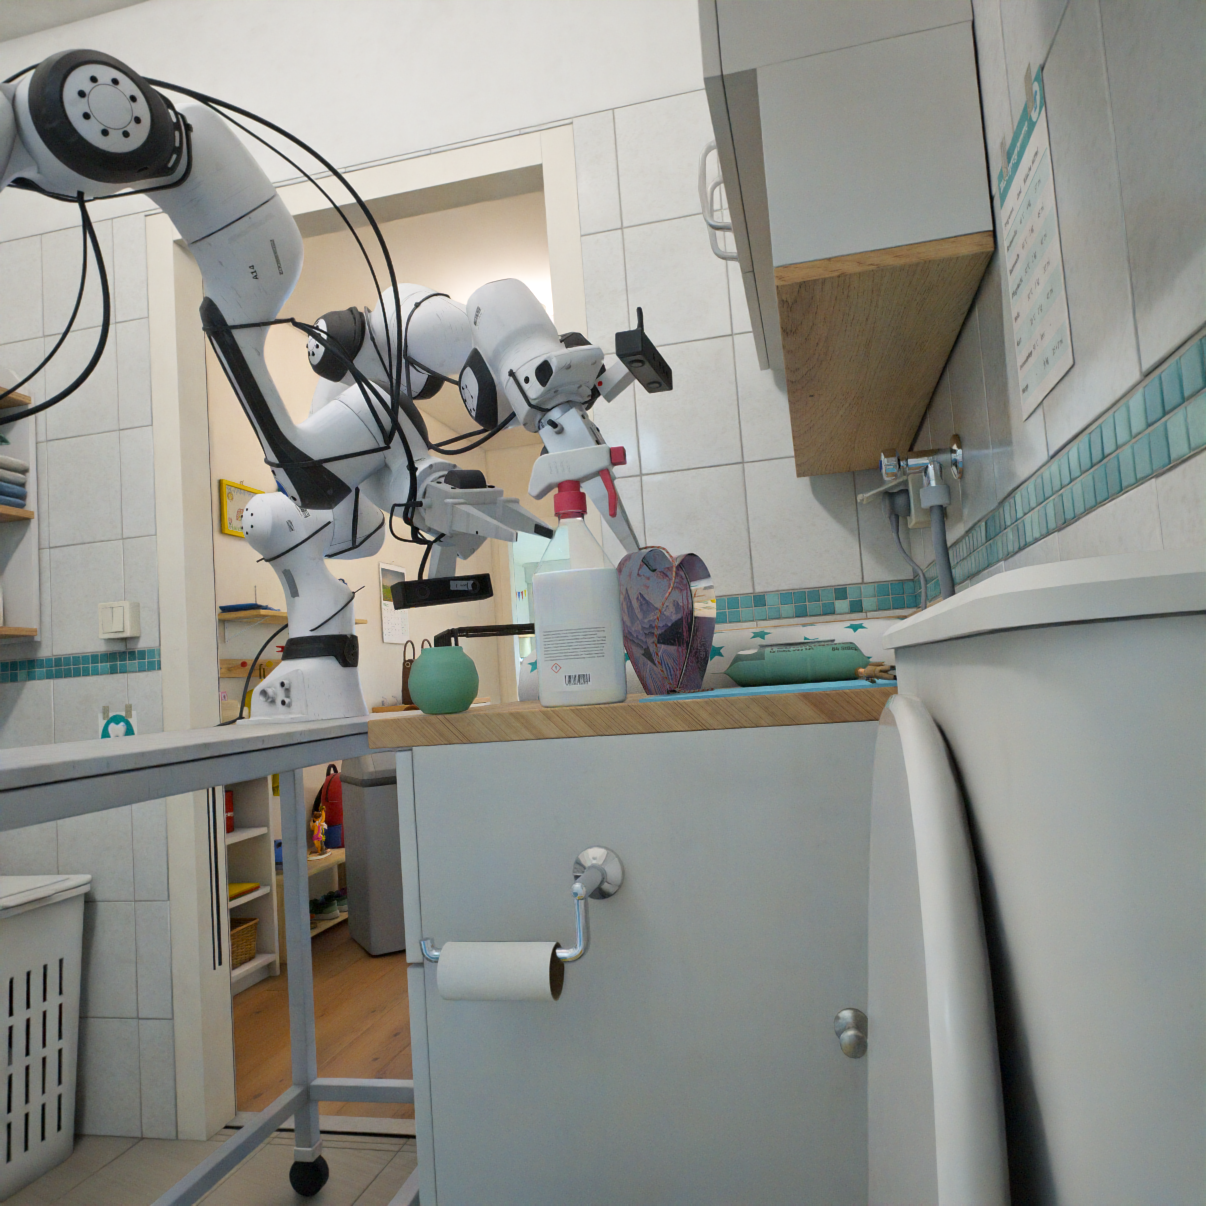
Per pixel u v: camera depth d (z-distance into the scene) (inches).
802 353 39.61
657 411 69.83
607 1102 31.41
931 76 31.50
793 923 30.28
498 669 246.88
